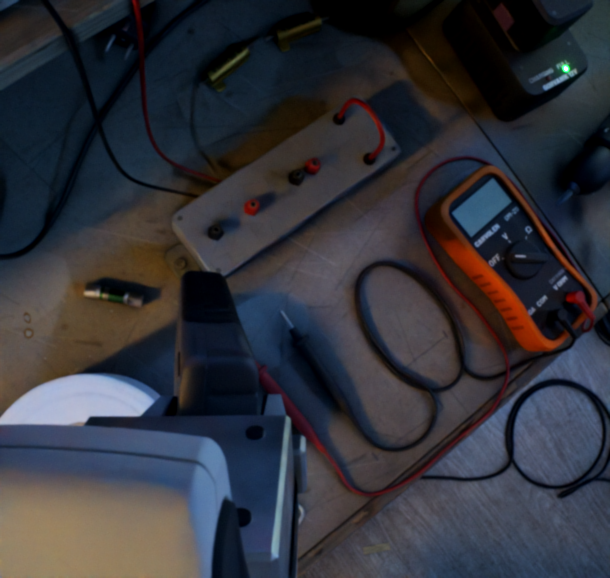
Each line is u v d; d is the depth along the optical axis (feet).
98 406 1.496
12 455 0.292
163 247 1.919
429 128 2.119
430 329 2.028
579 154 2.095
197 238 1.806
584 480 4.852
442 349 2.026
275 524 0.513
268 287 1.957
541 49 1.989
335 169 1.902
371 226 2.038
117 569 0.274
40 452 0.294
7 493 0.278
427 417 1.989
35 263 1.848
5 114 1.888
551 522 4.761
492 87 2.111
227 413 0.807
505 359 2.039
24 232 1.854
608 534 4.830
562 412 4.891
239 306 1.935
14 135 1.885
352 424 1.946
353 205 2.037
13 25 0.942
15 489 0.278
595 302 1.983
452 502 4.649
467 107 2.155
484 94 2.136
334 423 1.937
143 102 1.395
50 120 1.909
